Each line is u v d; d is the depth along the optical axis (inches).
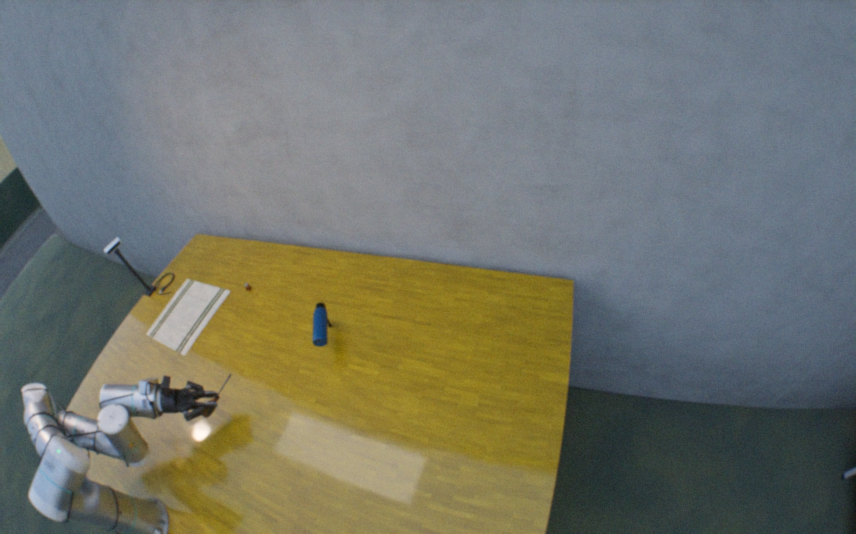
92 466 29.29
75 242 156.69
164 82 40.37
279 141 43.46
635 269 39.73
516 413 32.23
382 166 41.56
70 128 59.54
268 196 53.09
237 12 29.79
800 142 19.54
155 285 55.30
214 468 30.59
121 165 62.93
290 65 34.10
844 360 32.26
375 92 34.18
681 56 20.96
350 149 41.06
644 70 23.41
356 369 38.42
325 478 29.68
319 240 57.35
